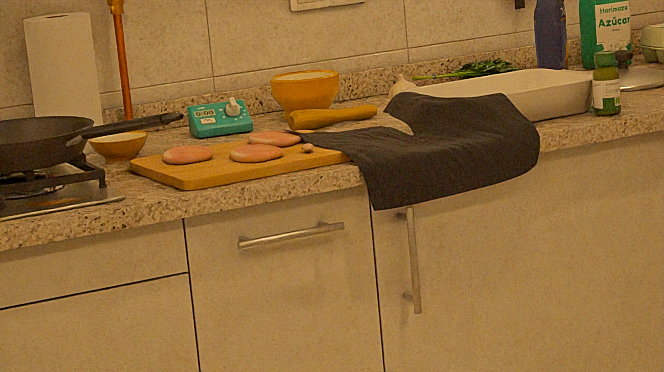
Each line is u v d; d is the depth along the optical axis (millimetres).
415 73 3100
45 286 2266
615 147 2640
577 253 2639
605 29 3123
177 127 2910
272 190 2348
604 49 3130
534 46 3204
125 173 2512
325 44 3030
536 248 2604
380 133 2558
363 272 2477
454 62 3133
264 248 2400
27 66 2796
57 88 2684
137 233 2312
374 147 2450
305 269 2434
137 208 2264
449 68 3130
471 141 2490
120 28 2804
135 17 2865
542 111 2630
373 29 3067
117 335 2322
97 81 2737
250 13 2957
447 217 2525
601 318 2679
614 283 2679
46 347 2279
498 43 3188
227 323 2392
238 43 2955
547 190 2597
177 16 2898
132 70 2877
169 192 2334
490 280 2576
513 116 2542
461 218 2536
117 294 2313
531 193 2585
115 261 2304
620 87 2853
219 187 2337
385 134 2554
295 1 2981
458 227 2536
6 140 2498
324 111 2760
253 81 2979
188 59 2919
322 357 2468
